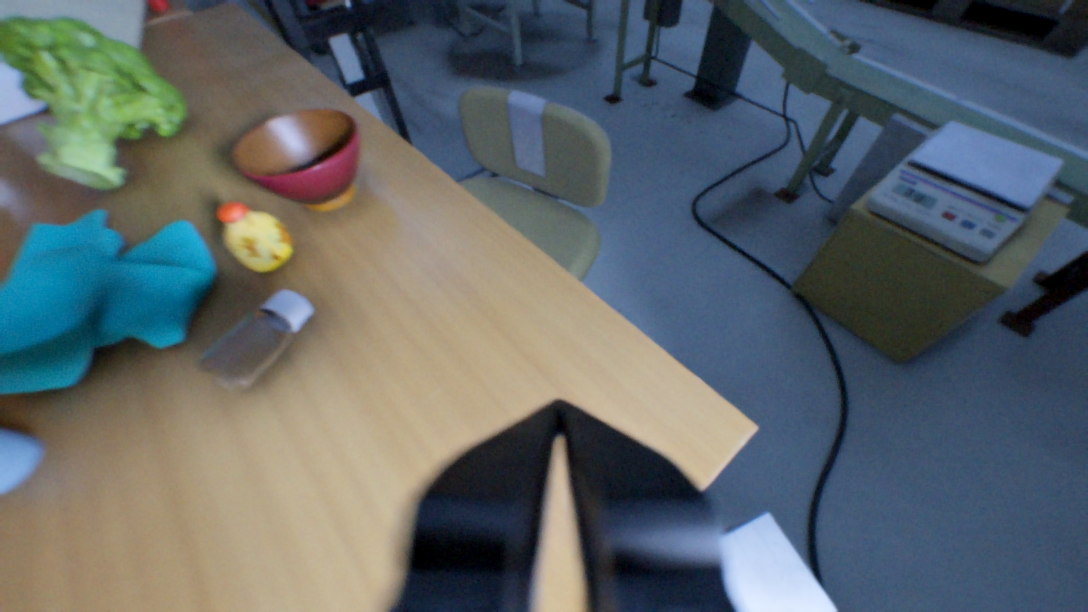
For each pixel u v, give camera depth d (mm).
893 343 1066
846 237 1014
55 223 439
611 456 87
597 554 96
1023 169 876
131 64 451
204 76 629
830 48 1261
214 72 636
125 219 436
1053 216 921
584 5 2214
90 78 433
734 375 1090
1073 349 1083
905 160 941
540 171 864
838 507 896
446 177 450
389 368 315
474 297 351
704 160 1632
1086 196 928
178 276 344
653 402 288
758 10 1278
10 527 261
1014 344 1100
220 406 303
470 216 411
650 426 278
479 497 69
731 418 279
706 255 1340
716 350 1136
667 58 2150
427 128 1872
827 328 1159
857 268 1034
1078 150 1008
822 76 1223
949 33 2160
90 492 271
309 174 363
